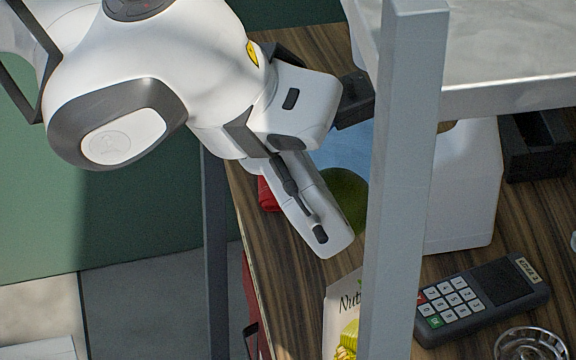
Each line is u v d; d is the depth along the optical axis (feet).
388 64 2.691
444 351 4.945
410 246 3.014
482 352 4.942
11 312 8.497
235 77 3.642
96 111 3.544
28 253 8.504
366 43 2.872
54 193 8.236
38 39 3.645
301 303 5.106
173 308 8.548
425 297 5.017
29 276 8.638
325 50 6.194
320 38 6.257
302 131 3.679
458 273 5.111
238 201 5.492
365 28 2.873
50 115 3.603
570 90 2.797
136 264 8.812
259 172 3.948
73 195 8.290
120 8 3.477
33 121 3.717
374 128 2.884
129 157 3.659
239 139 3.736
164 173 8.380
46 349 5.417
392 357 3.267
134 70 3.533
